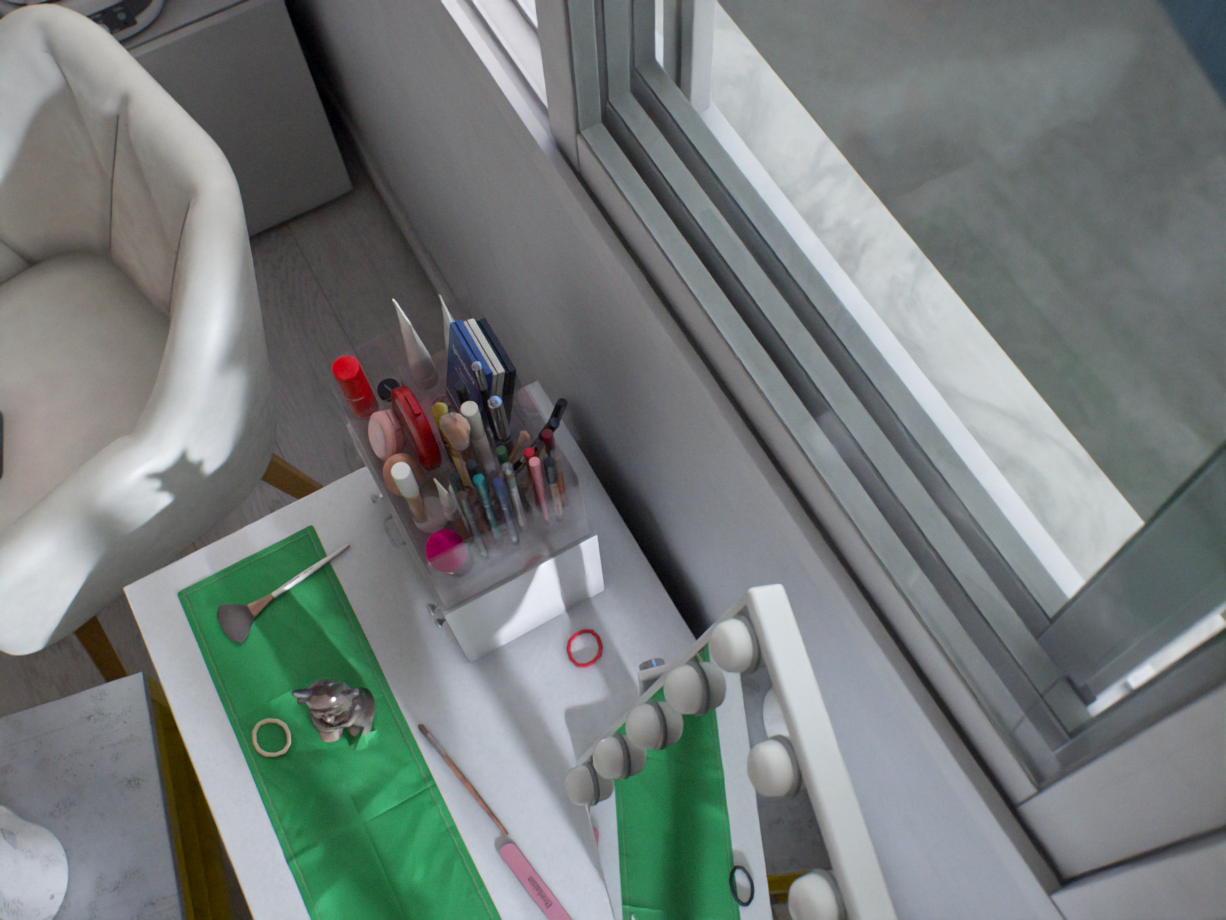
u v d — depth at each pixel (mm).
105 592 1456
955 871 916
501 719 1265
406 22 1299
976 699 749
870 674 876
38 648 1440
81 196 1558
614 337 1109
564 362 1398
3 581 1287
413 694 1280
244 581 1342
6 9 1681
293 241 2207
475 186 1385
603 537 1349
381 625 1315
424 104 1435
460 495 976
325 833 1221
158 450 1321
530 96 1052
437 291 2124
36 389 1544
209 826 1560
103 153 1426
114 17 1725
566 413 1555
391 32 1409
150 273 1533
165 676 1300
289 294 2157
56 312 1603
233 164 2030
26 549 1289
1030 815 749
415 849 1211
